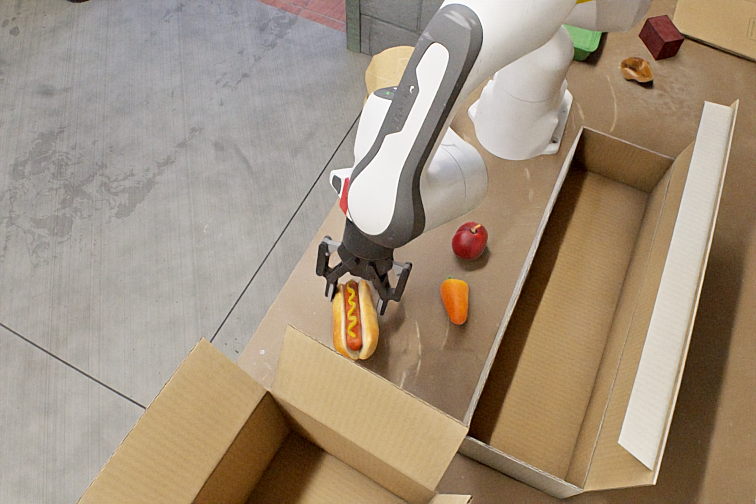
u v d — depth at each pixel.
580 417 0.874
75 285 1.945
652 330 0.666
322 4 2.600
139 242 2.024
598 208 1.048
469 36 0.512
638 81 1.199
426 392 0.892
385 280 0.857
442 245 1.013
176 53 2.448
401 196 0.589
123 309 1.907
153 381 1.798
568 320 0.946
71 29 2.514
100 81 2.371
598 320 0.947
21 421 1.731
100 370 1.811
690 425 0.873
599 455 0.731
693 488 0.829
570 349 0.923
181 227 2.055
